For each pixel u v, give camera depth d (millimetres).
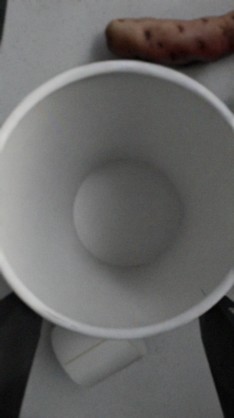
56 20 226
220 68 276
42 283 98
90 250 168
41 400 335
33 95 73
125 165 165
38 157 100
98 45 242
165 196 174
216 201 127
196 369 373
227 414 106
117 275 155
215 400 395
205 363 374
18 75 233
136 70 80
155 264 168
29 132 85
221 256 113
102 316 103
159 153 148
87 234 166
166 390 372
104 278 144
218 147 107
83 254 156
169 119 111
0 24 825
